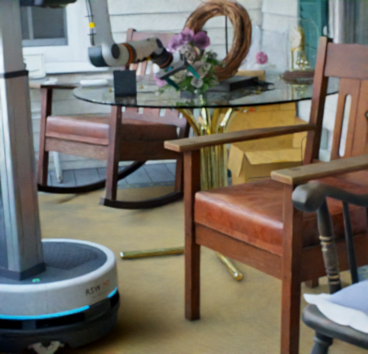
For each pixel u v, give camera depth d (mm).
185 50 3303
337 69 3127
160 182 5131
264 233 2646
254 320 3067
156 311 3178
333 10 4218
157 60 3015
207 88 3328
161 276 3543
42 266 2856
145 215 4445
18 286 2730
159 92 3347
